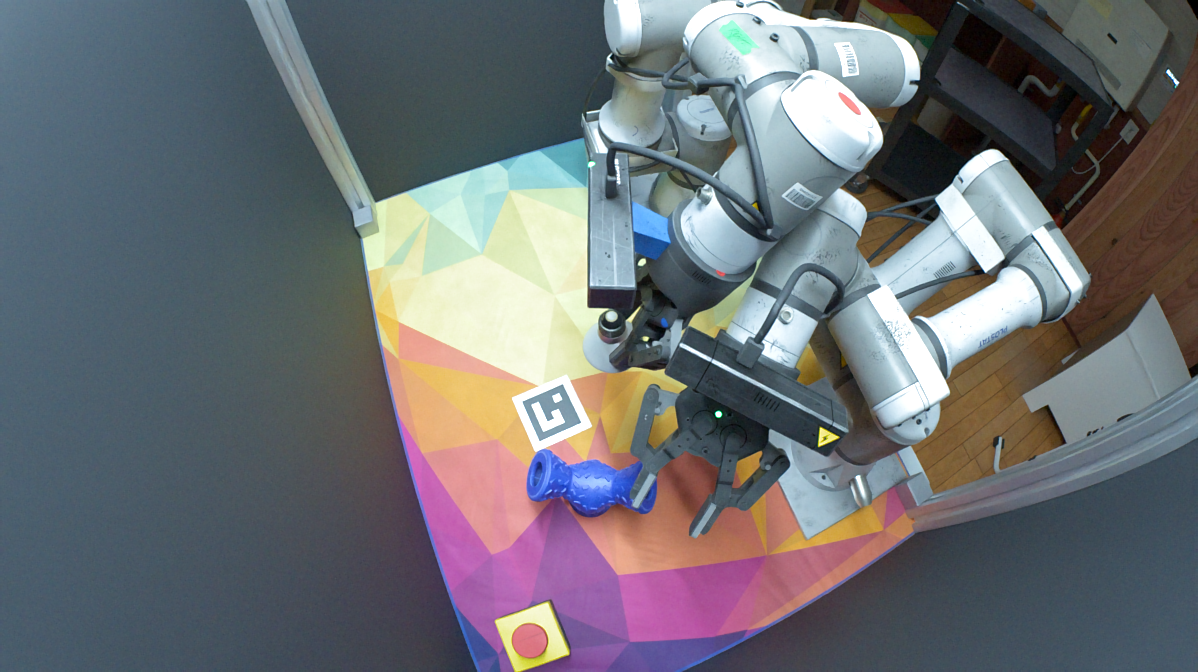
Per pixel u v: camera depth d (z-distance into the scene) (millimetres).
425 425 663
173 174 241
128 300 178
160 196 223
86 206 149
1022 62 1657
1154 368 929
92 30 137
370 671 287
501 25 641
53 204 123
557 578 579
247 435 267
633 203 332
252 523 235
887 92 298
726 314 747
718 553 593
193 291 246
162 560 149
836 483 594
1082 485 310
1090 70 983
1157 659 70
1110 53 1027
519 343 721
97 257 156
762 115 255
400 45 603
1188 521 121
